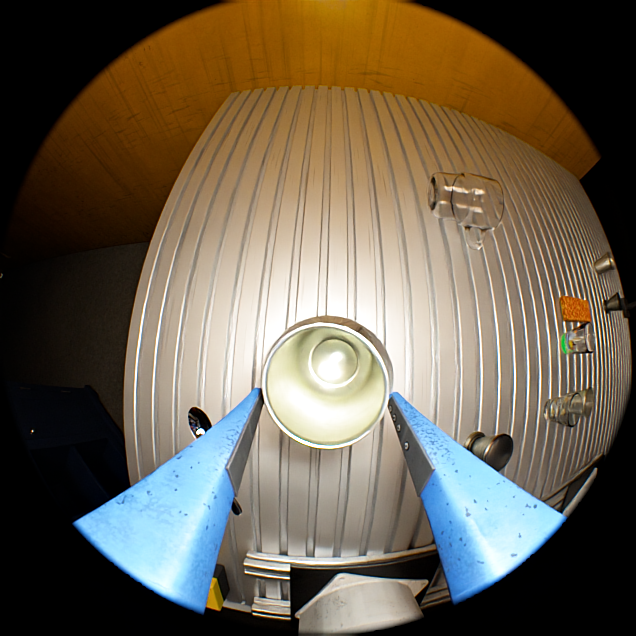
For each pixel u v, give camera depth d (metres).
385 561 0.152
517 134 0.417
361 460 0.217
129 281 1.177
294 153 0.322
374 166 0.315
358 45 0.303
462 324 0.254
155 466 0.207
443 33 0.206
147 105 0.404
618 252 0.821
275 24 0.243
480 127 0.383
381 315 0.269
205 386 0.236
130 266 1.203
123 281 1.178
